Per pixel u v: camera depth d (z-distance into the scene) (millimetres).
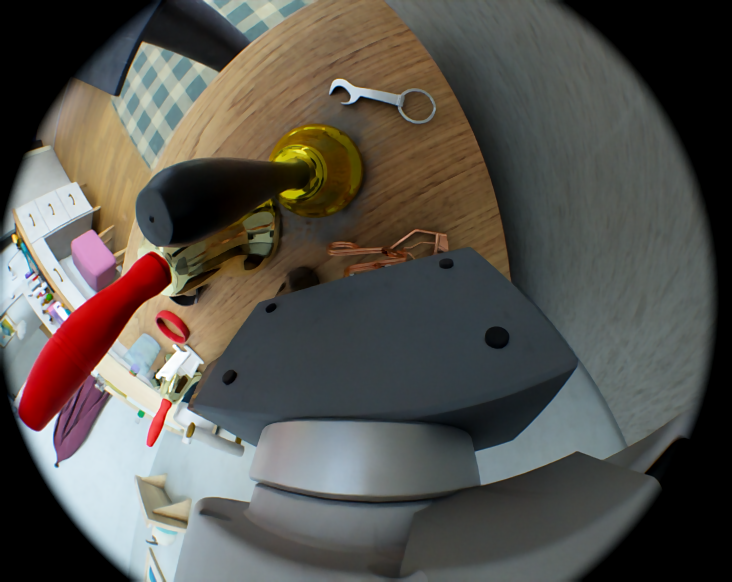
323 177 100
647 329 52
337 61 83
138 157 597
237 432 58
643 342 56
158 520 174
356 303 72
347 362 50
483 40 60
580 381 161
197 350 302
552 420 160
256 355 65
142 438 747
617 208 60
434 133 119
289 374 53
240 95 93
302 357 57
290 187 81
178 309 237
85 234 560
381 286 77
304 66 84
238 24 267
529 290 279
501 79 85
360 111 111
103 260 704
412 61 81
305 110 109
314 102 105
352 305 72
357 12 52
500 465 167
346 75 92
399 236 178
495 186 231
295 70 86
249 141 120
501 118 127
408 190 151
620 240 67
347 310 71
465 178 140
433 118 111
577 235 119
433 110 102
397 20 56
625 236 61
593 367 137
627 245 62
